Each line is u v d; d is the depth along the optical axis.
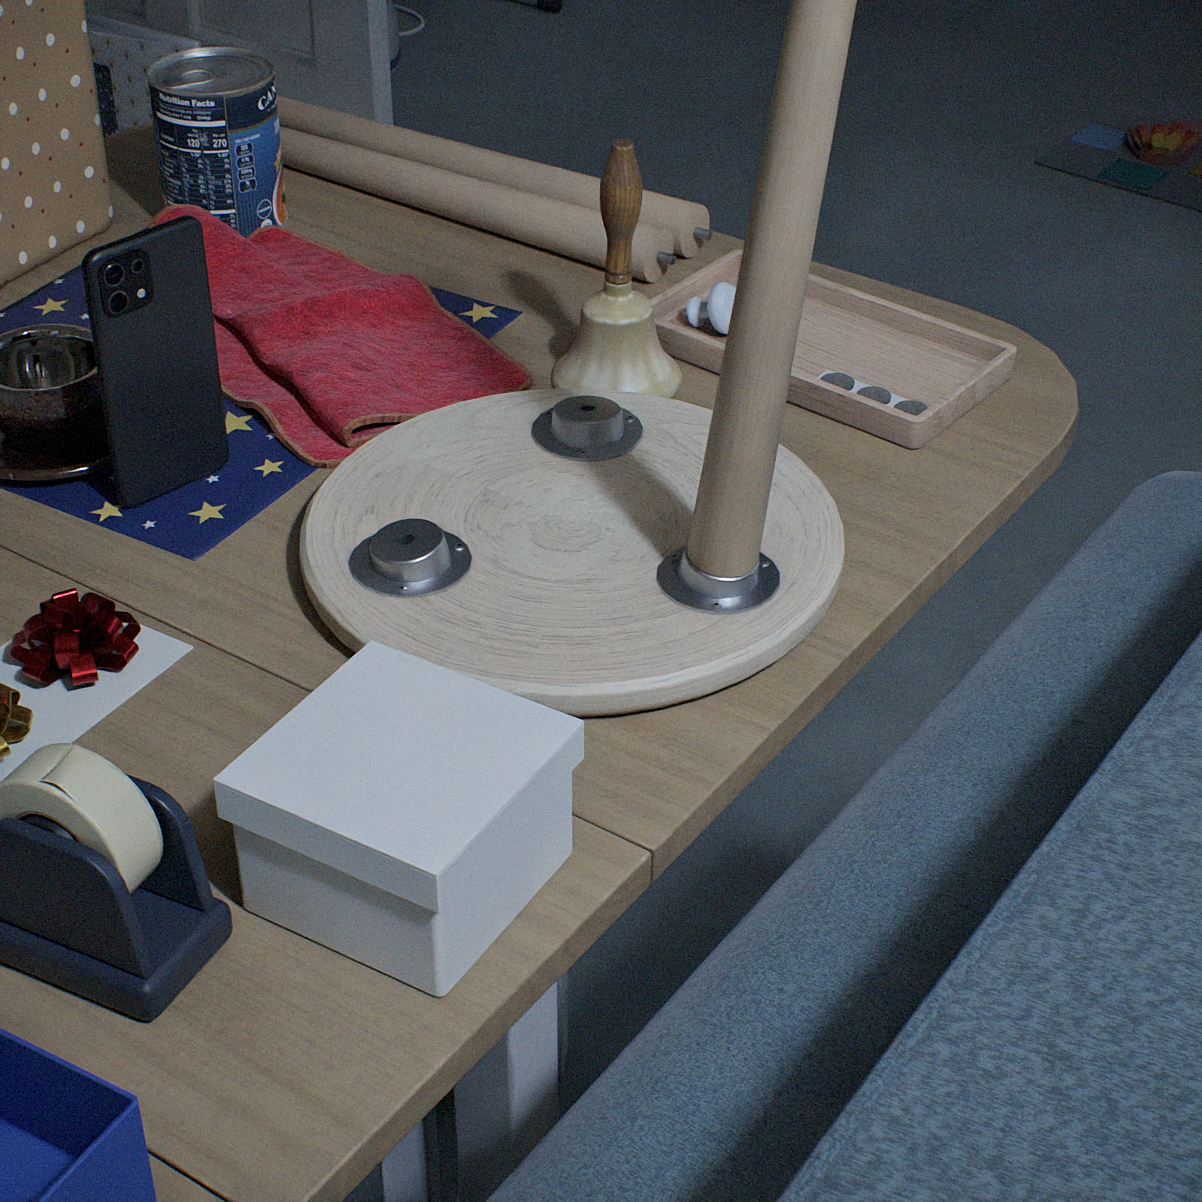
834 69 0.925
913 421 1.261
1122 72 3.691
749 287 0.997
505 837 0.906
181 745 1.047
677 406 1.268
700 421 1.254
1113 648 1.014
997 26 3.868
